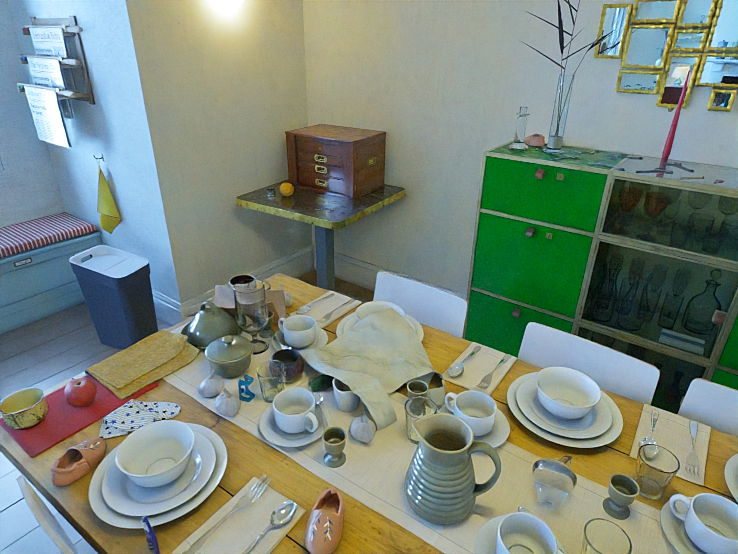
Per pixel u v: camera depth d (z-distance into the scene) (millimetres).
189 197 2577
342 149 2549
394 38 2550
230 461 1007
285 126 2979
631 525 883
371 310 1439
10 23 2767
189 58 2364
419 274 2997
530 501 926
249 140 2790
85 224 2975
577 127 2162
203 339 1342
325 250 2819
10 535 1661
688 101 1877
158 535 858
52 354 2591
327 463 997
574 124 2165
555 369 1162
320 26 2806
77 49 2416
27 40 2741
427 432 893
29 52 2778
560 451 1039
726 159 1879
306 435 1062
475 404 1112
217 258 2839
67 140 2543
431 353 1354
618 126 2063
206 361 1310
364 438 1036
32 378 2411
